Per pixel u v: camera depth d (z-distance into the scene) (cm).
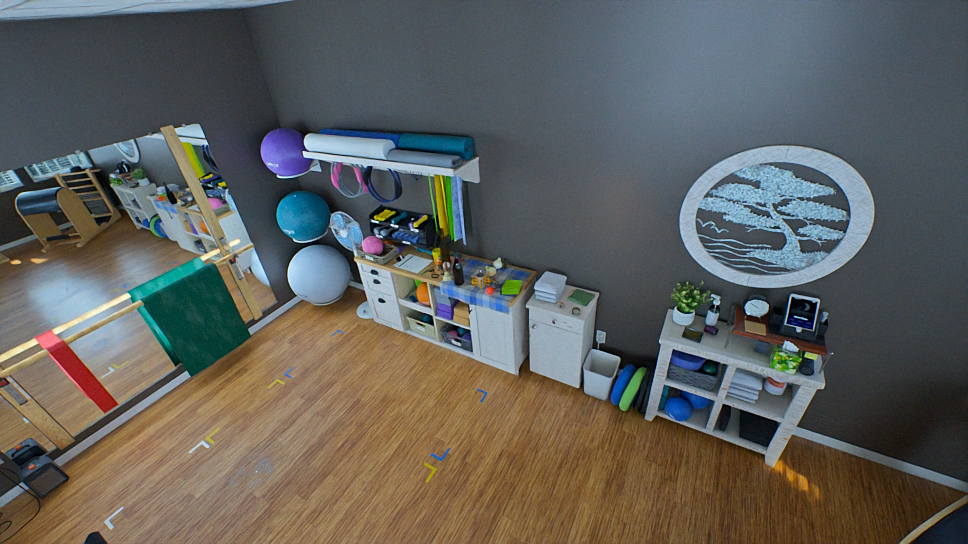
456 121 293.4
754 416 270.3
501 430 300.6
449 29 261.2
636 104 226.4
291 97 373.2
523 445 288.7
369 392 342.9
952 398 218.2
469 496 261.8
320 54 328.8
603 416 302.8
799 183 204.3
